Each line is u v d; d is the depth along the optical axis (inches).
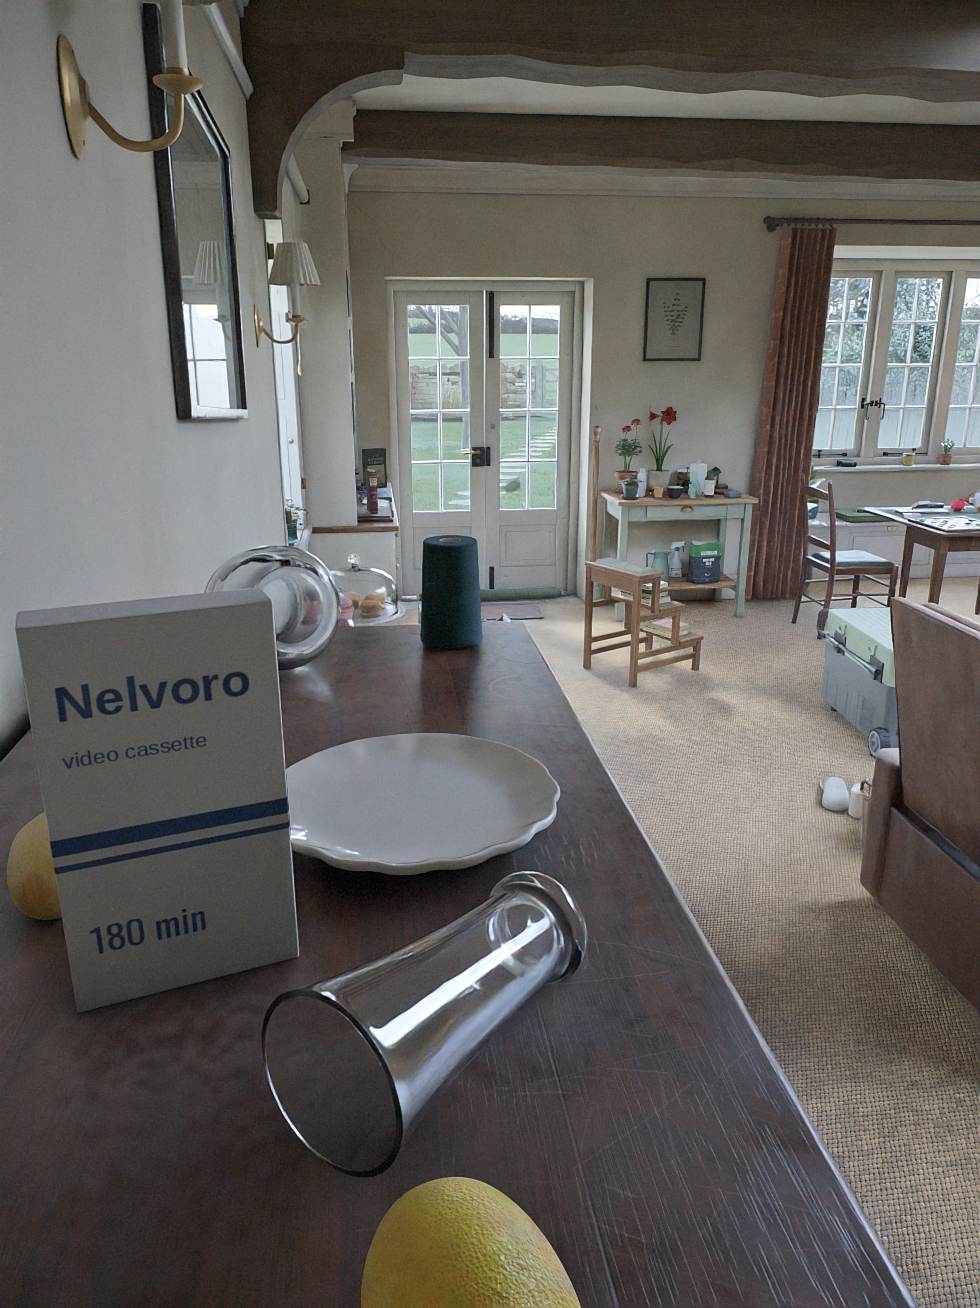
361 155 169.31
